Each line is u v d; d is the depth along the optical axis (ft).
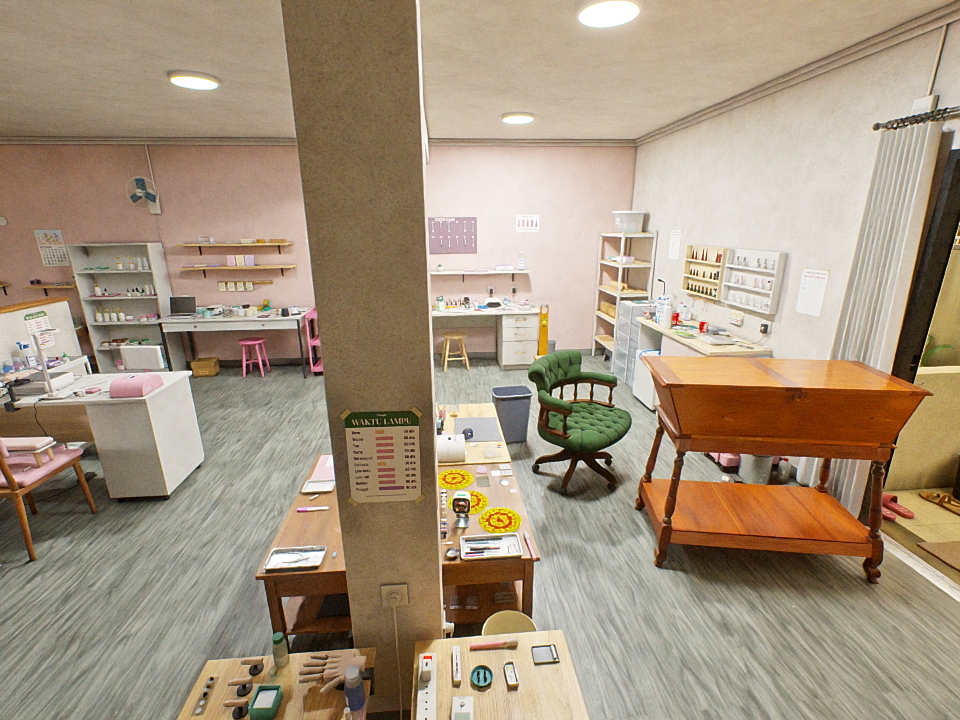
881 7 7.073
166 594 7.514
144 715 5.657
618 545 8.551
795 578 7.722
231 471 11.259
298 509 7.214
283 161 17.467
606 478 10.350
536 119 14.497
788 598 7.314
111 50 8.495
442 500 7.202
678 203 15.344
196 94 11.384
